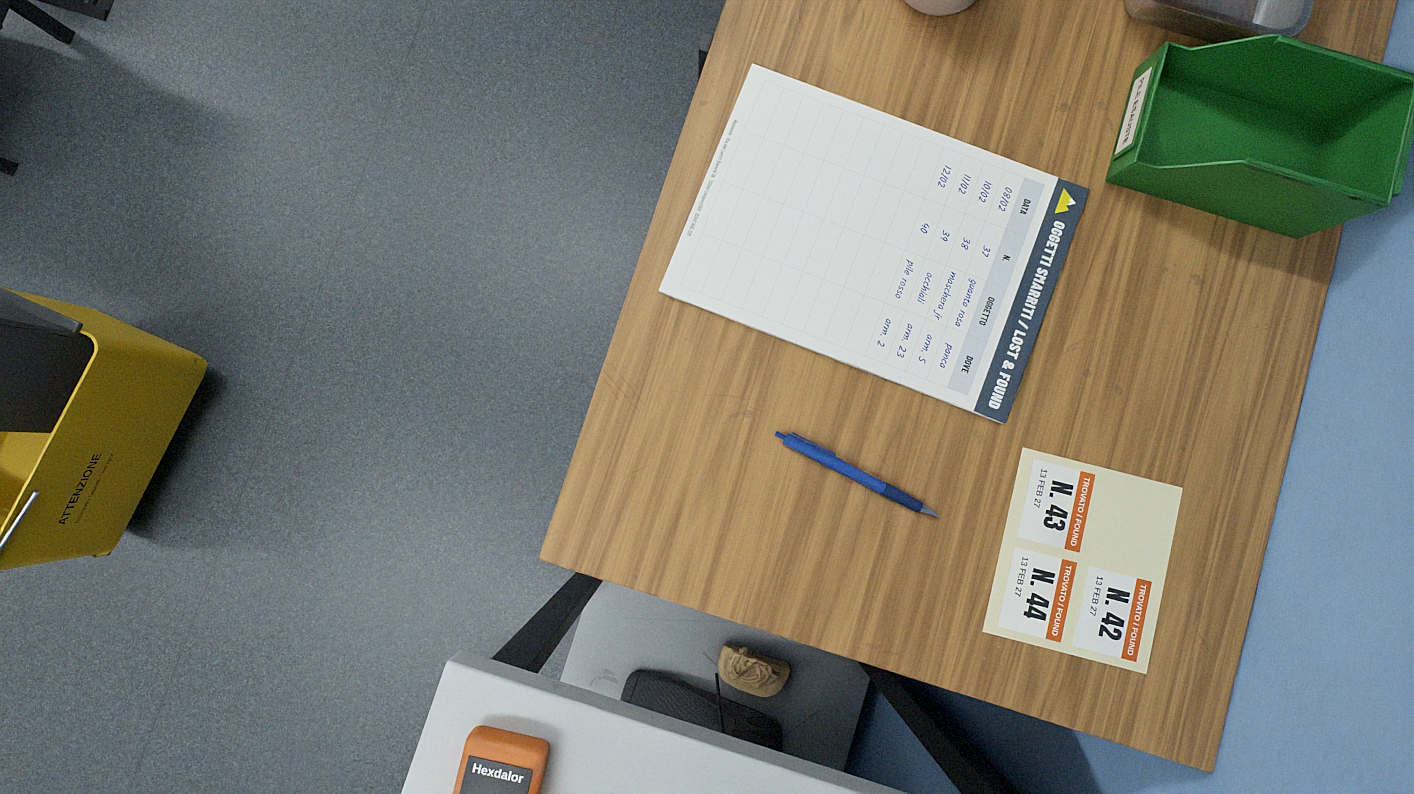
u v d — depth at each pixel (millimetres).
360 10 1542
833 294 545
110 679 1406
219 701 1404
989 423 543
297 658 1412
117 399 1209
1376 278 519
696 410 542
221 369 1466
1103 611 528
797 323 543
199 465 1447
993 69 570
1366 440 486
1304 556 505
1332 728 447
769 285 546
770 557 532
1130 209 559
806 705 1209
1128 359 548
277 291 1482
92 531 1280
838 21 573
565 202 1504
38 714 1399
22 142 1509
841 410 543
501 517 1441
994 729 835
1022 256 549
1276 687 494
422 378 1467
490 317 1480
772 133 557
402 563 1431
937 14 564
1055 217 552
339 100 1522
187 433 1453
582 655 1215
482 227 1498
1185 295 553
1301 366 548
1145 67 553
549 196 1505
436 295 1483
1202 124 561
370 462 1450
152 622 1417
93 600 1421
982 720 868
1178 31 566
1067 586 530
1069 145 564
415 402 1462
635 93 1528
